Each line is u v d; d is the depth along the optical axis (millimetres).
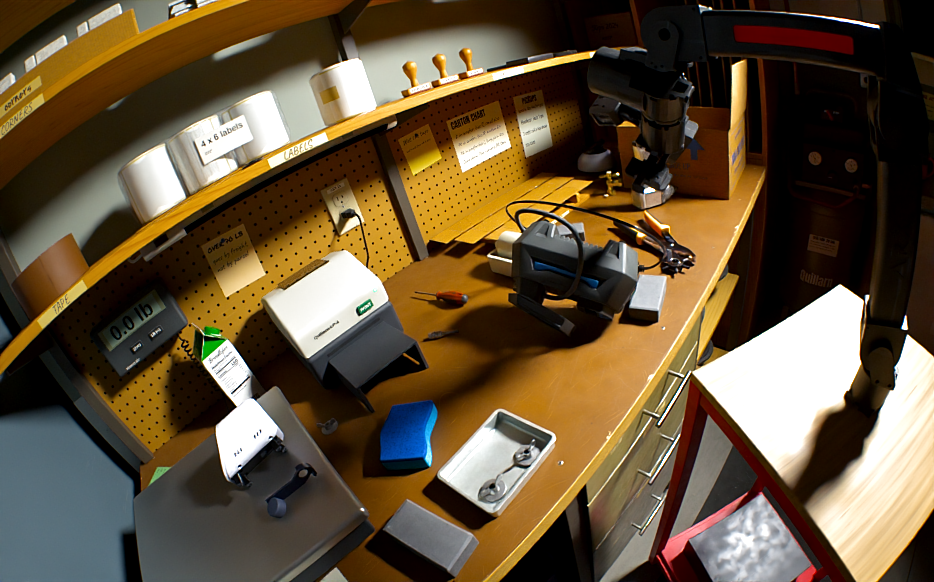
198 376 681
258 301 749
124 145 495
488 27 1003
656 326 581
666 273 684
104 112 441
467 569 354
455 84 664
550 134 1246
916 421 268
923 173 633
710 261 674
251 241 709
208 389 701
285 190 732
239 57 603
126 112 476
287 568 317
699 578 752
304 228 784
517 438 485
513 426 503
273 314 622
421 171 951
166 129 549
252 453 409
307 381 703
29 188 358
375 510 442
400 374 654
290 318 613
